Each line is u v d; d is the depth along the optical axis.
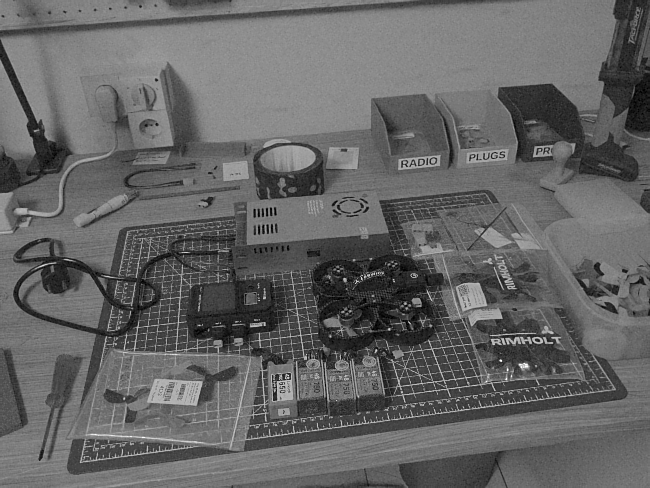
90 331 0.808
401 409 0.695
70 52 1.137
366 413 0.693
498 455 1.511
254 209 0.956
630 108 1.196
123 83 1.087
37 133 1.157
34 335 0.817
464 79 1.256
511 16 1.196
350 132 1.260
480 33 1.207
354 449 0.659
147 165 1.179
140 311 0.842
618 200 0.978
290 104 1.242
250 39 1.162
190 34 1.144
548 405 0.692
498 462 1.496
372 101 1.193
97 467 0.649
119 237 0.985
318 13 1.150
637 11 0.933
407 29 1.186
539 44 1.234
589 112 1.295
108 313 0.841
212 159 1.189
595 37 1.239
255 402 0.711
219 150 1.213
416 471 1.371
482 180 1.091
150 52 1.153
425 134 1.232
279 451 0.661
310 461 0.651
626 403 0.695
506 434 0.667
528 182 1.080
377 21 1.171
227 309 0.785
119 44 1.139
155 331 0.810
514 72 1.261
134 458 0.656
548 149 1.125
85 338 0.809
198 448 0.664
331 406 0.679
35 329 0.826
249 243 0.872
